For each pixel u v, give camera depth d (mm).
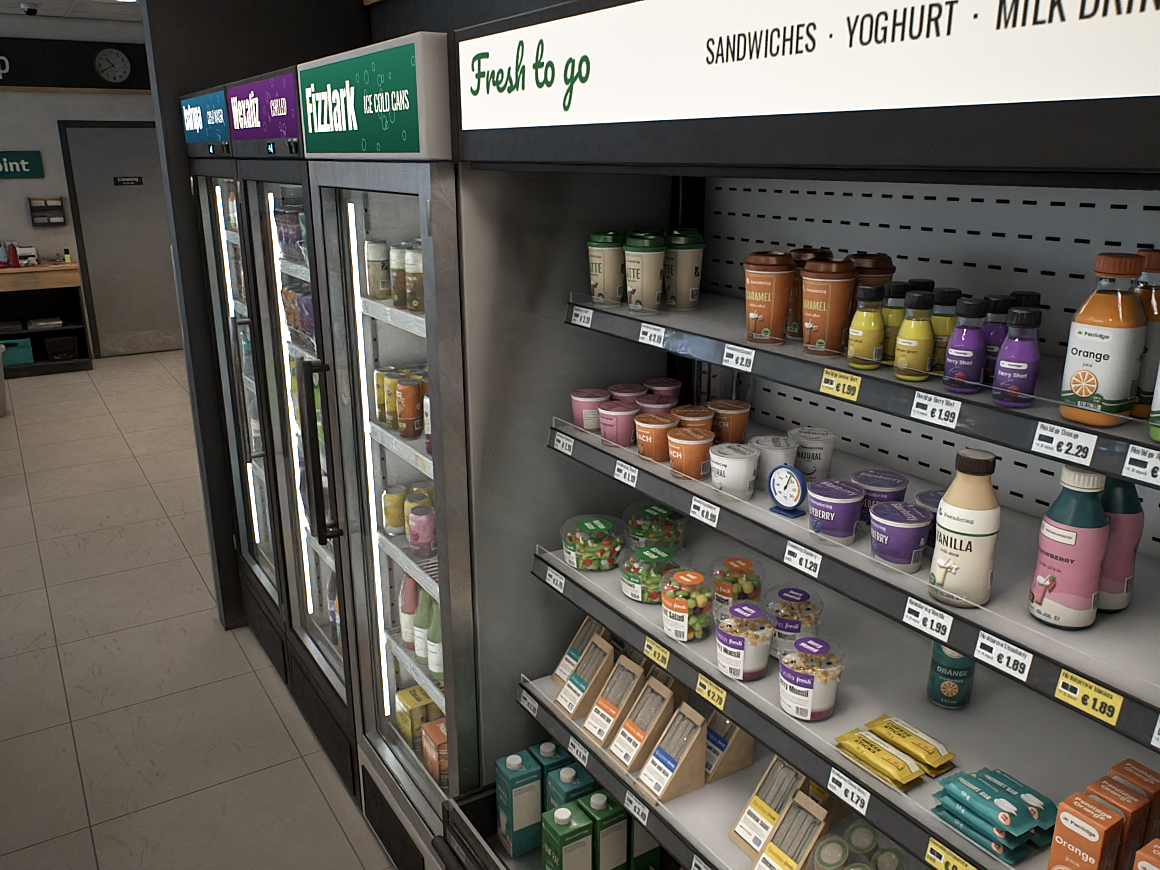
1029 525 1293
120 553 4454
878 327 1164
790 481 1319
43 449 6028
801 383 1231
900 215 1440
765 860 1346
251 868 2489
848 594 1161
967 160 755
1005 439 990
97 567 4305
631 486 1539
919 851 1078
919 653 1453
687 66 1023
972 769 1180
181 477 5495
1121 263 894
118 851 2552
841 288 1217
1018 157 718
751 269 1304
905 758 1160
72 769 2893
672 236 1598
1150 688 901
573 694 1770
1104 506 1020
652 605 1610
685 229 1756
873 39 812
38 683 3363
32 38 7826
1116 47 645
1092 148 670
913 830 1086
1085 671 931
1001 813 1015
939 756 1175
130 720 3141
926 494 1212
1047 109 693
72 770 2888
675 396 1790
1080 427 922
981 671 1402
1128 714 884
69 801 2750
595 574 1729
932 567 1078
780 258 1292
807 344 1259
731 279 1791
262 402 2861
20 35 7792
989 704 1318
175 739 3038
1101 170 668
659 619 1562
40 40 7858
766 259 1293
